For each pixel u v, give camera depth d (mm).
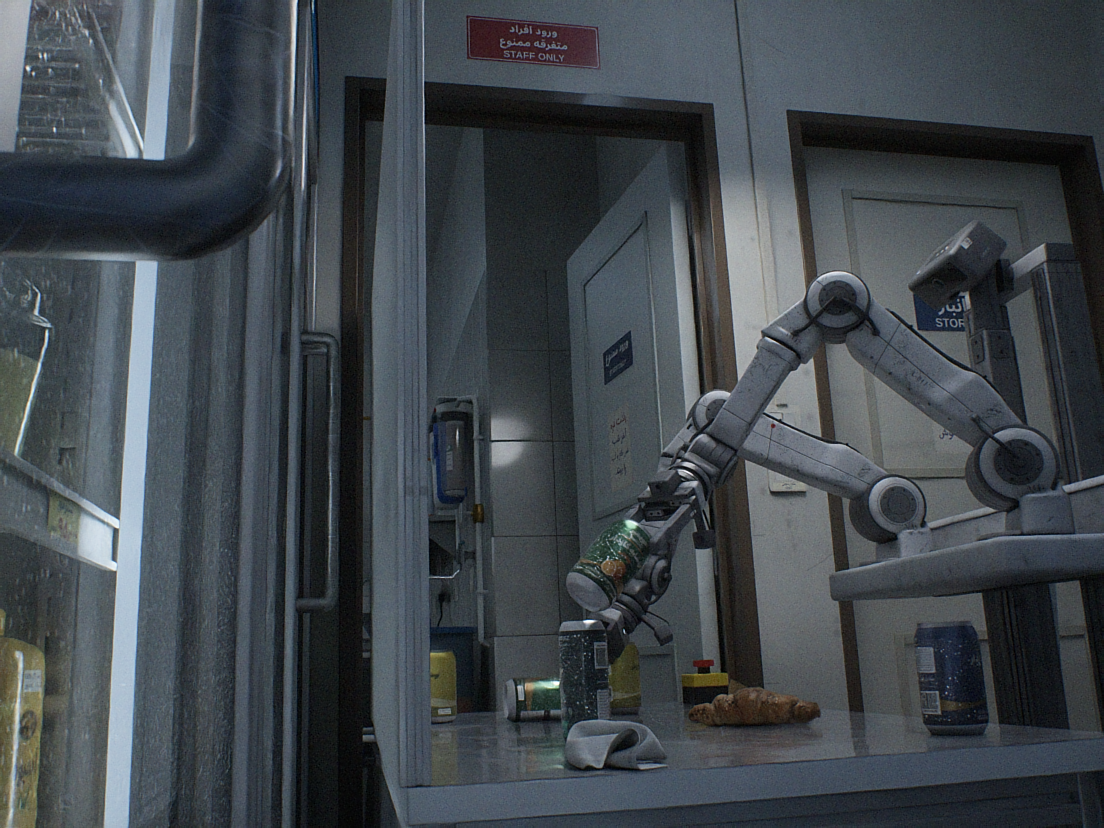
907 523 1650
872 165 2402
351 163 2041
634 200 2526
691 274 2492
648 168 2445
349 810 1748
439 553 4766
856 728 1156
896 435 2239
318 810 1744
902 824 872
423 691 811
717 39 2303
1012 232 2439
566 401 3229
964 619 2166
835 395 2233
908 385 1382
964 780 883
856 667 1999
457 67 2149
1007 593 1615
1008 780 902
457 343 4119
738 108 2269
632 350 2506
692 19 2302
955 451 2260
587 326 2837
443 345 4713
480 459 3349
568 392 3238
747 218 2204
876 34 2401
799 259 2205
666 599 2259
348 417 1915
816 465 1690
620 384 2577
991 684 2142
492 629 3043
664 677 2255
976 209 2434
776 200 2230
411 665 814
